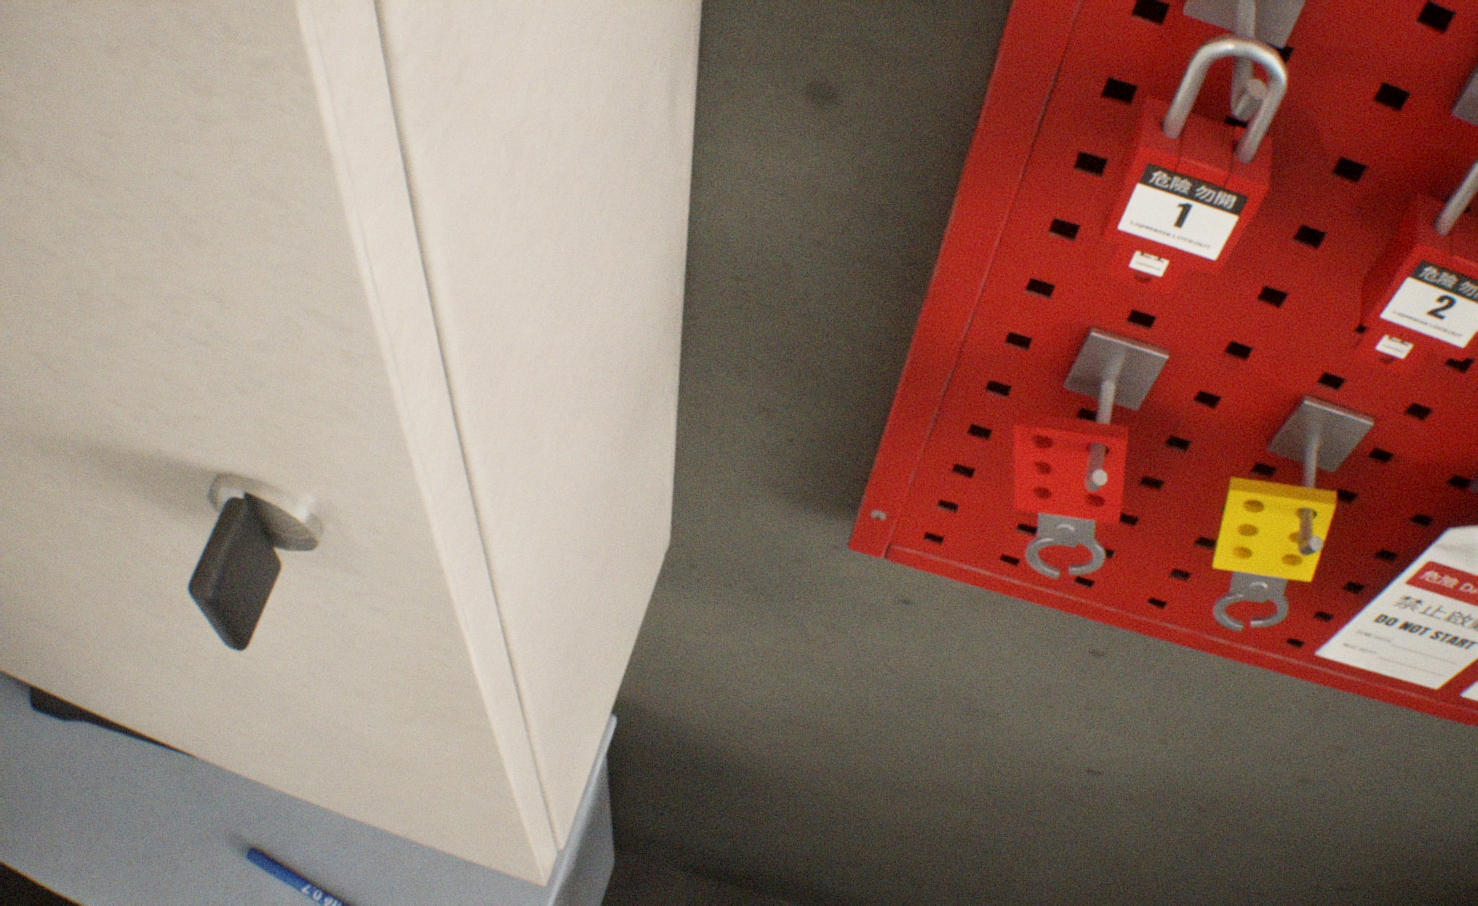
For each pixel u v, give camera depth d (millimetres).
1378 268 426
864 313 624
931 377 610
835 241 587
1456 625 578
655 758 1312
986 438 642
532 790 632
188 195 256
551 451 463
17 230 289
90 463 404
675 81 484
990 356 586
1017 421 559
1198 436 589
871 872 1461
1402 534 602
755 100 528
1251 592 606
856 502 773
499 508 414
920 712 1015
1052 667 884
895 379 661
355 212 247
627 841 1662
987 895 1421
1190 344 539
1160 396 573
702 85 529
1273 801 982
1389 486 574
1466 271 395
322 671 517
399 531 368
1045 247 518
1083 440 554
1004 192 497
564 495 505
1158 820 1081
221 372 318
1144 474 627
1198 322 526
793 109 526
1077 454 562
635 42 409
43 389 365
